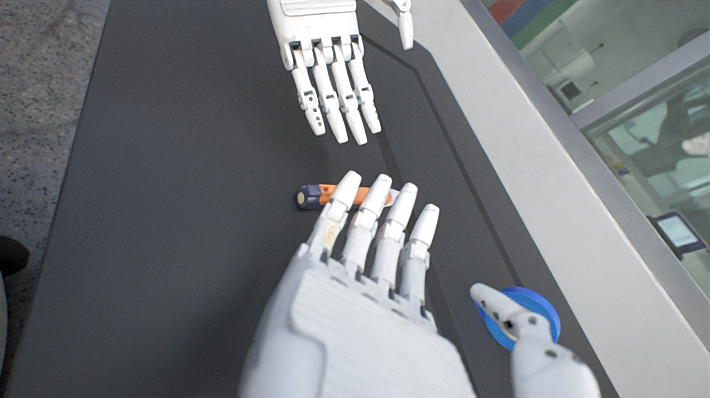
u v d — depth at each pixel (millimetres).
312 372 70
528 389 90
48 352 127
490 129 794
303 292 89
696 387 473
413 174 427
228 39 313
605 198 625
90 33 1033
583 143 665
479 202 538
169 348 153
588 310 591
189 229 189
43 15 959
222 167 228
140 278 160
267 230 226
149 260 167
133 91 213
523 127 726
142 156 194
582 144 666
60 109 852
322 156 314
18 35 880
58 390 123
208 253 189
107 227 162
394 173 393
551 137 675
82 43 995
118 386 135
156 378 144
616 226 571
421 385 84
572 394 86
